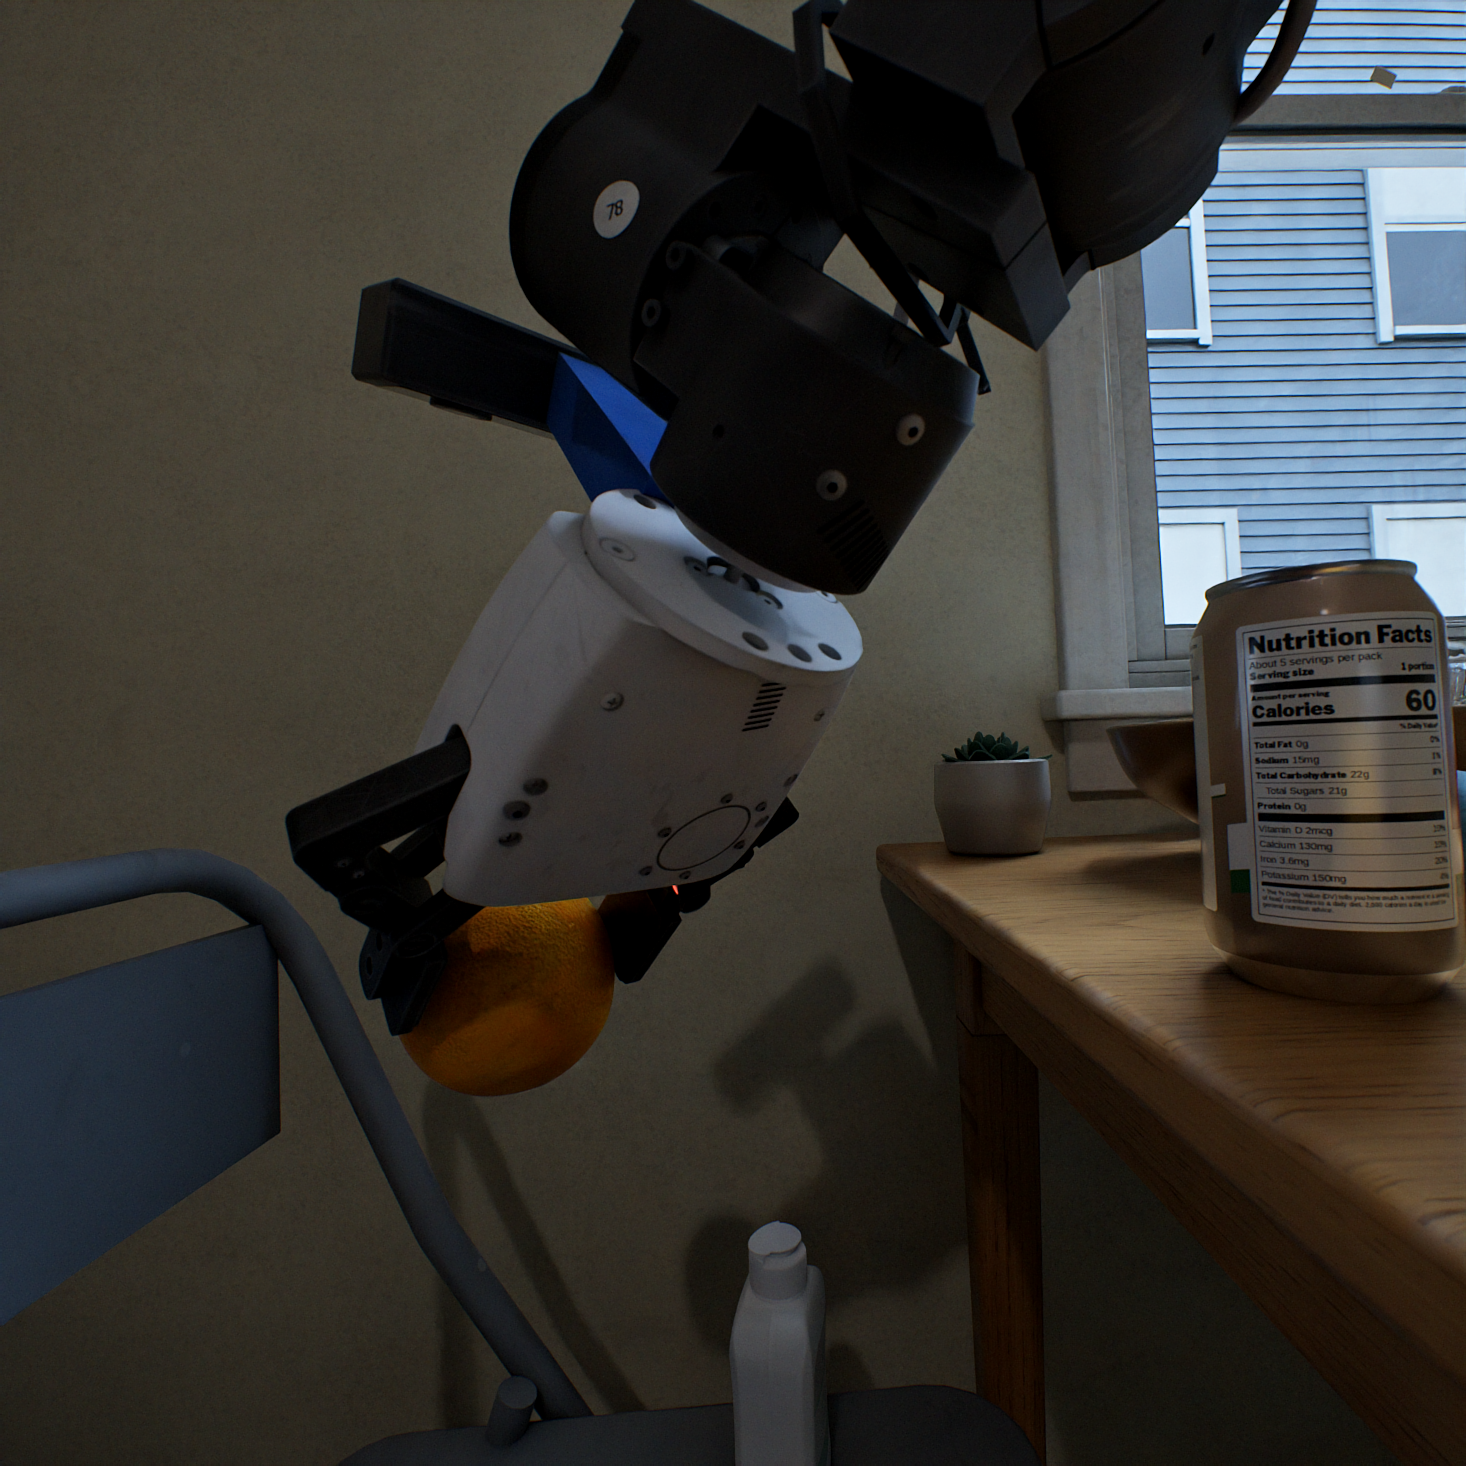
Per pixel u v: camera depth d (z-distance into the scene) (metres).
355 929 0.679
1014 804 0.536
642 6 0.171
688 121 0.165
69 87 0.711
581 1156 0.673
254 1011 0.424
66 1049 0.318
